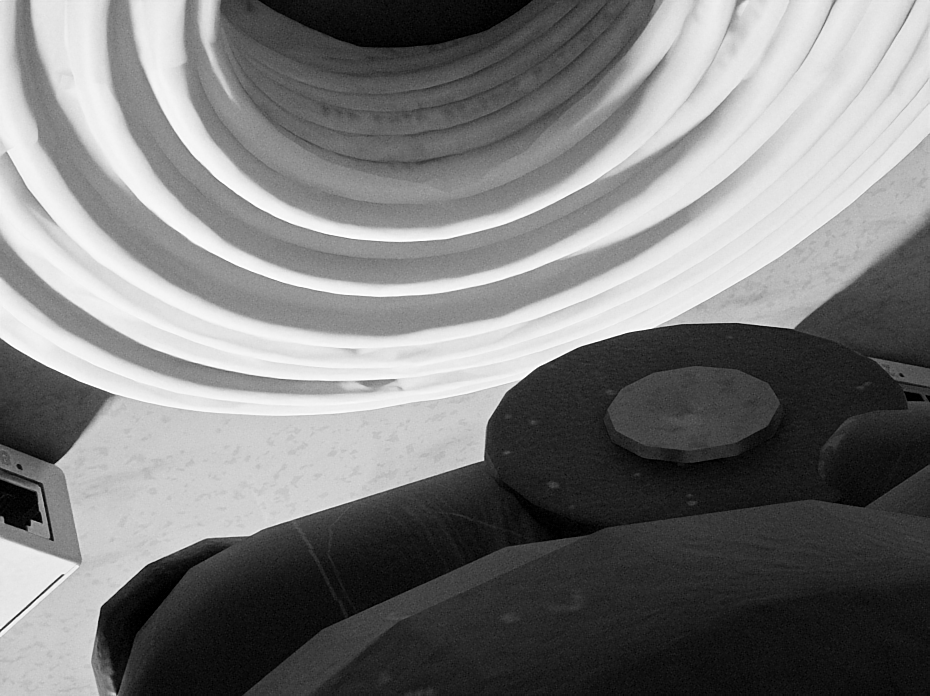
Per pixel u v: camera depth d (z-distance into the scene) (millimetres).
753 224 290
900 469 83
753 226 293
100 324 271
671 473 86
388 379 298
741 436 87
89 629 411
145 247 260
